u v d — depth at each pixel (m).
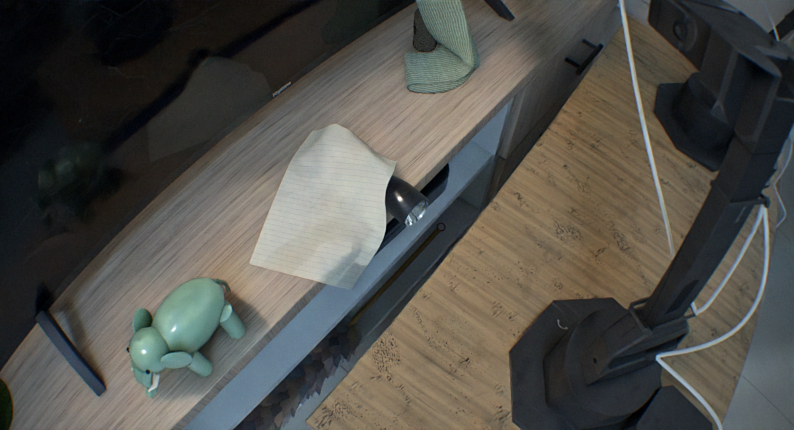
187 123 0.516
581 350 0.463
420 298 0.582
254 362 0.736
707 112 0.651
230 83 0.535
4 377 0.465
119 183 0.475
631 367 0.417
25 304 0.420
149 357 0.408
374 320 0.985
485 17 0.815
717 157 0.693
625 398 0.433
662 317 0.350
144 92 0.436
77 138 0.391
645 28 0.889
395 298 1.009
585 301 0.567
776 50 0.187
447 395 0.522
